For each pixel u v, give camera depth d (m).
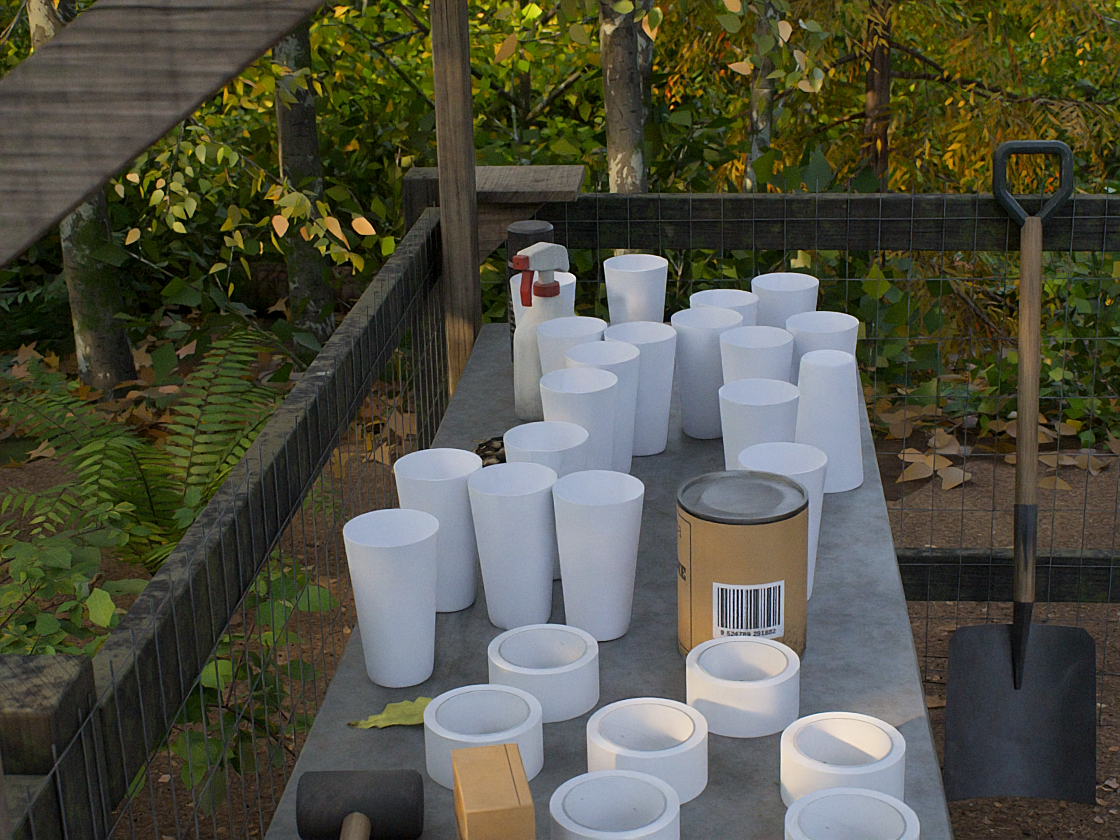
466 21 2.738
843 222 3.019
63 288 7.001
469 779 1.361
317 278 6.115
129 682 1.412
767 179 5.207
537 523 1.789
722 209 3.027
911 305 5.112
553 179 2.918
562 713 1.659
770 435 2.005
